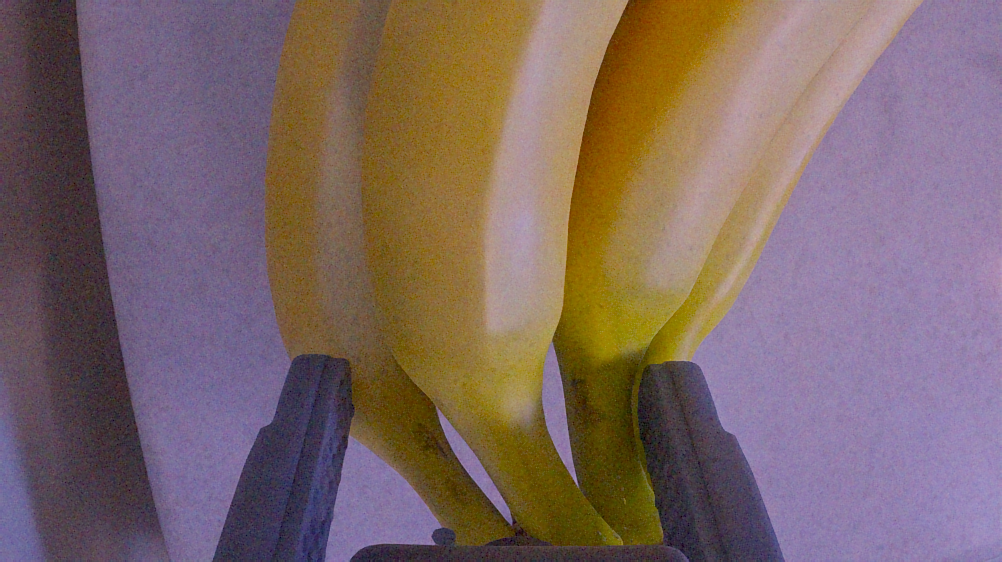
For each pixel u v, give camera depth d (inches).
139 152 7.15
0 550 6.85
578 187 4.99
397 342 4.43
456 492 4.98
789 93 4.74
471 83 3.91
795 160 5.95
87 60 7.16
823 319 7.51
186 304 7.23
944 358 7.59
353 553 7.41
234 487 7.33
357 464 7.37
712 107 4.59
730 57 4.48
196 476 7.31
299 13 5.67
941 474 7.65
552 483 4.62
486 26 3.84
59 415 8.64
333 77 5.44
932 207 7.52
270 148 5.92
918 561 7.69
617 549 2.32
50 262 9.02
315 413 4.51
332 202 5.47
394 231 4.22
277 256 5.70
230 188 7.21
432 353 4.31
